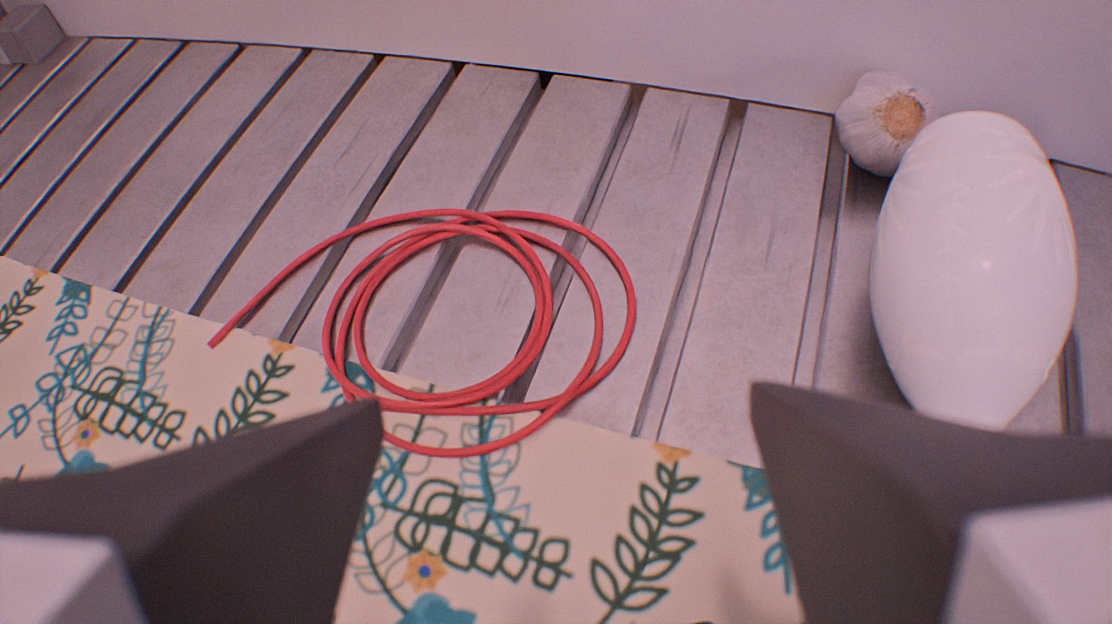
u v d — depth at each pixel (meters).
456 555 0.256
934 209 0.237
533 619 0.240
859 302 0.303
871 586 0.055
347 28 0.432
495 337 0.310
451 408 0.287
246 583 0.060
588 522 0.259
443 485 0.272
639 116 0.383
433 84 0.417
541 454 0.276
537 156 0.372
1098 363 0.273
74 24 0.507
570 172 0.363
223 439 0.077
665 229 0.336
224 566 0.056
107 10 0.482
